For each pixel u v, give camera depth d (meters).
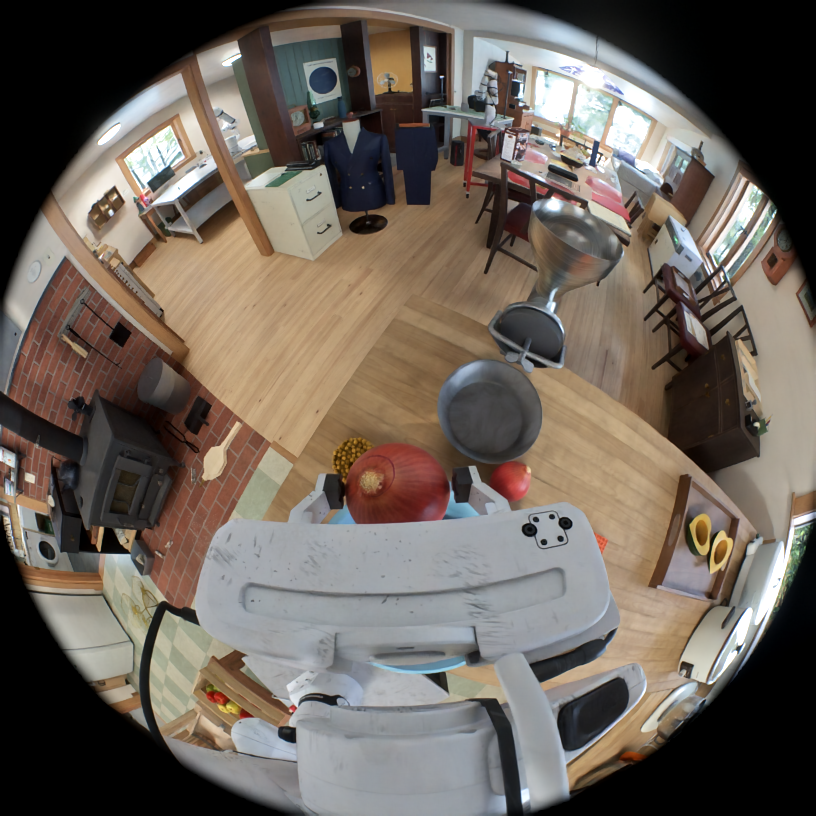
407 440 0.537
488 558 0.110
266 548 0.113
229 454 1.470
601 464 0.501
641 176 2.006
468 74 1.598
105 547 0.915
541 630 0.077
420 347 0.601
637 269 1.924
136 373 1.305
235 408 1.564
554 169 1.219
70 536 0.547
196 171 1.880
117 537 1.080
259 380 1.618
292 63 0.635
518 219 1.421
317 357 1.648
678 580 0.369
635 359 1.584
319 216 1.687
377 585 0.101
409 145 1.324
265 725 0.185
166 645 0.954
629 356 1.593
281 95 0.793
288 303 1.811
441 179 2.380
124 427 1.011
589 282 0.302
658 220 1.702
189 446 1.477
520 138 1.065
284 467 1.439
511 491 0.432
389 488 0.154
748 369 0.661
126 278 1.306
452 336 0.607
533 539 0.116
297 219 1.537
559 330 0.375
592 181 1.270
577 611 0.080
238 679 0.690
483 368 0.544
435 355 0.593
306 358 1.650
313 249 1.863
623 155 2.554
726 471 0.813
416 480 0.161
